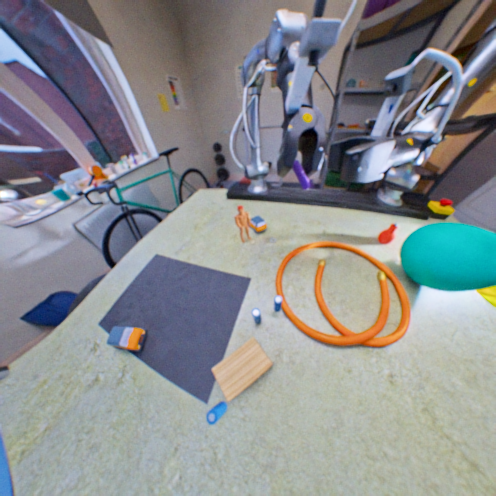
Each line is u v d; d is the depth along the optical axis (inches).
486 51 8.55
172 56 54.77
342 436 6.73
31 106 29.42
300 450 6.54
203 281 16.13
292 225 21.90
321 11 4.48
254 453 6.59
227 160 104.59
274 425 7.43
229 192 29.40
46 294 32.15
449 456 6.16
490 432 6.58
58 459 7.14
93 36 33.39
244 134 79.73
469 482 5.85
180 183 59.78
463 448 6.29
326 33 4.55
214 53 58.55
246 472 6.17
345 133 71.79
